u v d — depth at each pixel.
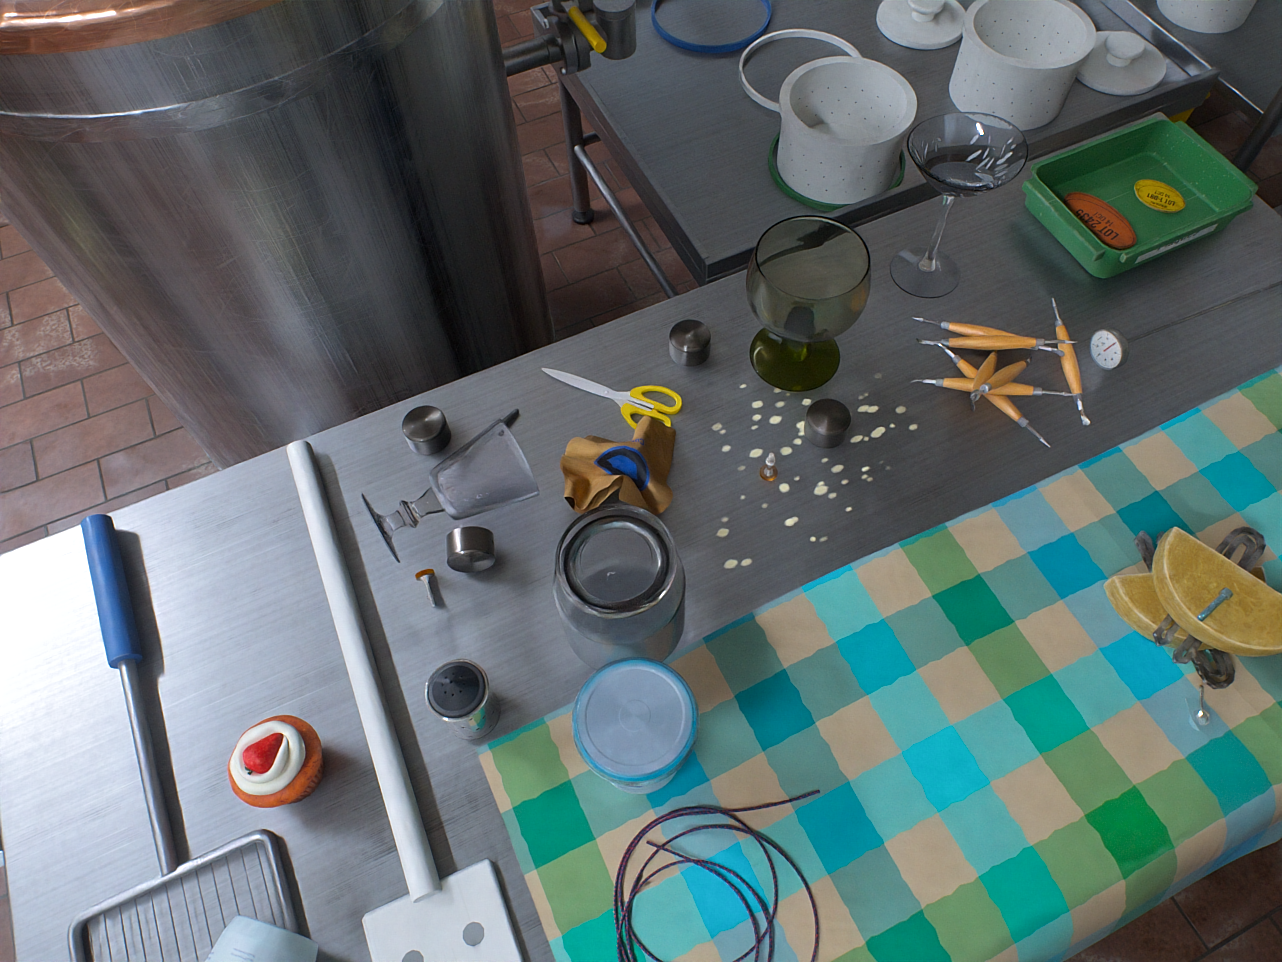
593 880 0.745
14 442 1.929
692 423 0.967
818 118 1.628
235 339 1.205
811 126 1.637
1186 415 0.962
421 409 0.947
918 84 1.702
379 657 0.844
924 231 1.100
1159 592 0.809
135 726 0.798
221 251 1.072
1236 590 0.785
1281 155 2.302
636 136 1.642
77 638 0.857
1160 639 0.799
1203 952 1.422
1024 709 0.810
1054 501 0.913
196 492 0.934
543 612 0.863
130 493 1.862
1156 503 0.910
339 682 0.832
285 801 0.738
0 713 0.823
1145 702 0.811
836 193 1.527
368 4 0.943
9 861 0.760
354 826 0.770
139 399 1.979
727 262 1.458
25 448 1.921
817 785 0.780
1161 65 1.697
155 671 0.840
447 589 0.877
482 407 0.982
